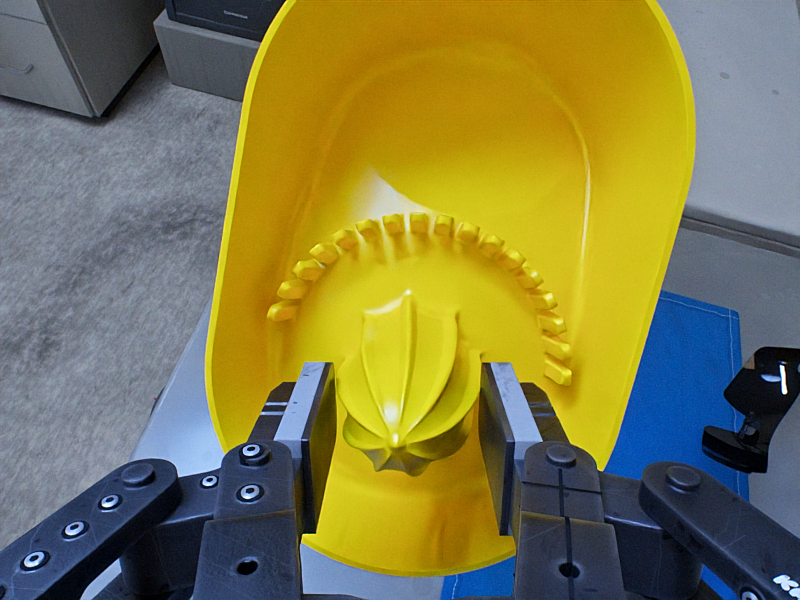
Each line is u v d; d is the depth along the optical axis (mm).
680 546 86
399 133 183
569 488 88
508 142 182
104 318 1366
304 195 180
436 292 167
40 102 1621
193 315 1390
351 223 175
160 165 1619
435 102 186
